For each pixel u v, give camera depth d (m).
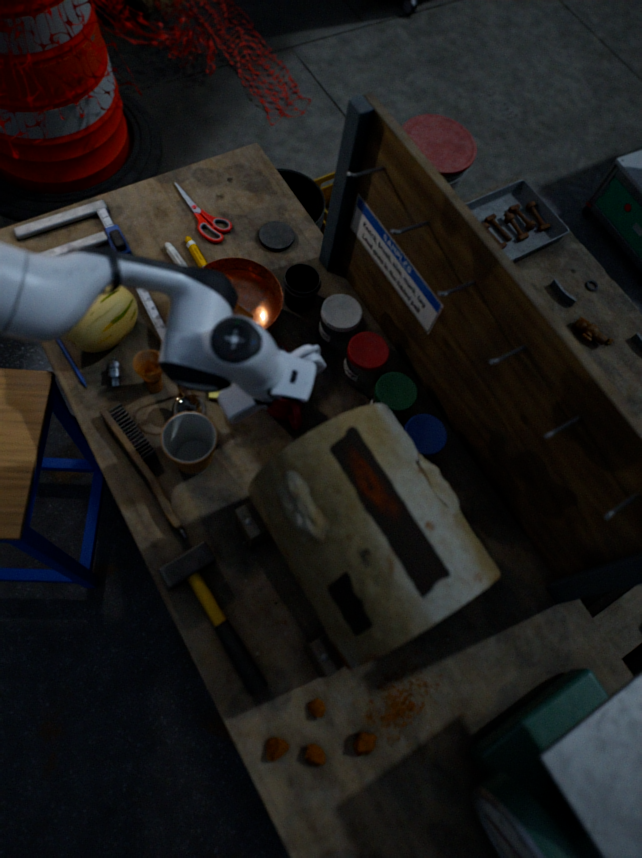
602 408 0.868
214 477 1.186
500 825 0.902
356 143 1.078
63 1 1.896
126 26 2.548
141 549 1.114
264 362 0.849
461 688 1.083
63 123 2.179
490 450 1.189
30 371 1.354
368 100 1.032
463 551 0.879
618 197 2.566
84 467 1.892
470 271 0.996
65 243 1.362
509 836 0.885
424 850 0.976
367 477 0.890
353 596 0.862
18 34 1.866
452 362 1.169
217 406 1.247
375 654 0.845
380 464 0.905
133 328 1.296
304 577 0.924
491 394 1.101
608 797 0.783
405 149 1.002
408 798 1.003
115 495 1.148
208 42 2.813
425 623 0.821
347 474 0.892
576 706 1.023
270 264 1.406
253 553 1.136
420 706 1.062
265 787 0.985
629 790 0.790
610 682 1.119
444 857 0.976
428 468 0.948
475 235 0.945
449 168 2.283
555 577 1.182
